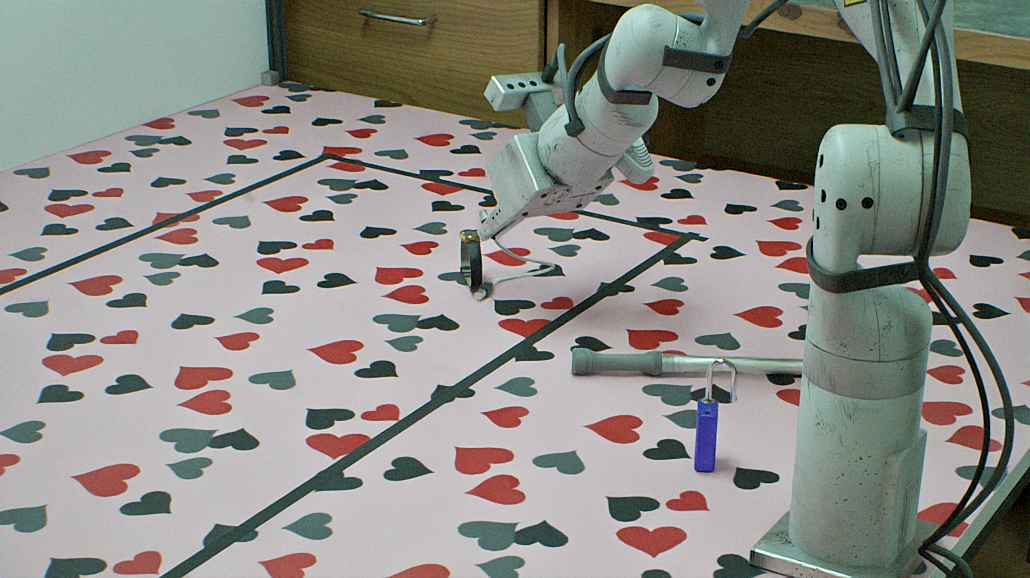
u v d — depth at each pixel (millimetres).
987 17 2201
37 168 2122
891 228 1201
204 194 2062
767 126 2928
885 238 1208
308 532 1367
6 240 1902
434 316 1762
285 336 1703
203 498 1408
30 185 2066
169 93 2328
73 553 1324
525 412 1574
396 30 2545
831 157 1199
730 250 1967
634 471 1481
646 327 1760
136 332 1697
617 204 2091
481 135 2316
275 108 2388
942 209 1188
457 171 2178
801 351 1722
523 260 1798
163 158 2176
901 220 1197
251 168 2155
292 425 1531
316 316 1750
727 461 1504
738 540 1383
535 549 1358
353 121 2349
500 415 1566
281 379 1615
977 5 2260
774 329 1769
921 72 1195
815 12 2223
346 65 2610
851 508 1301
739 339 1742
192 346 1673
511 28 2455
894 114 1201
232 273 1844
